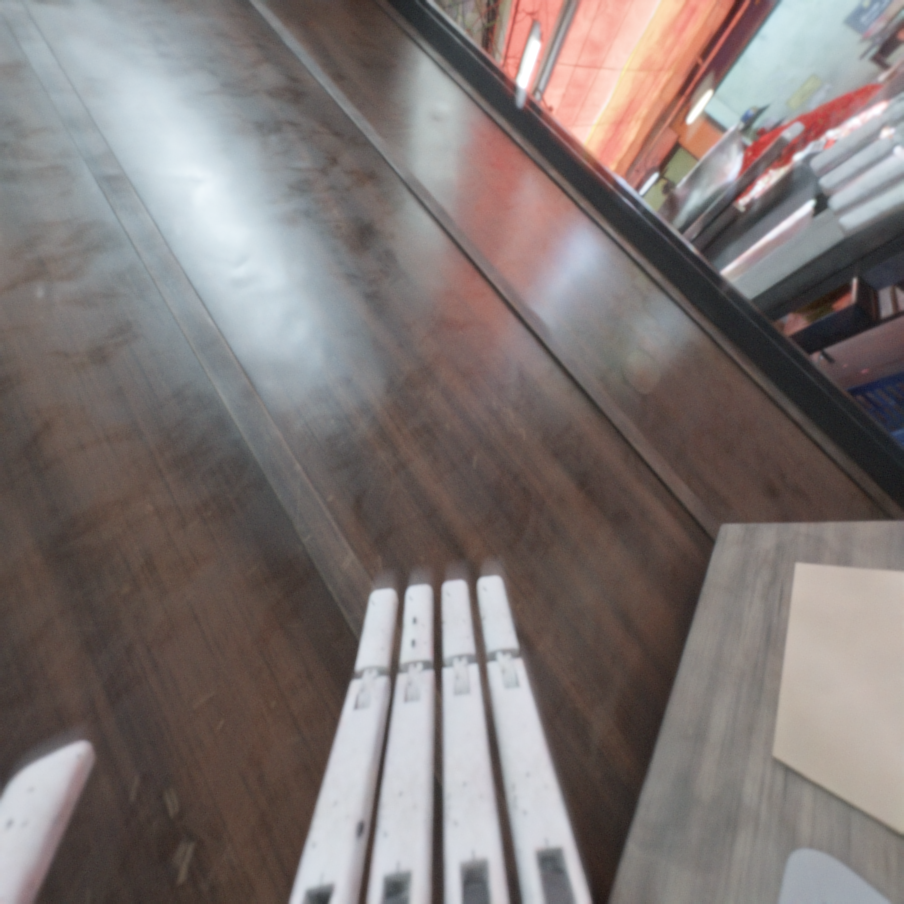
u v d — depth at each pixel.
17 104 0.292
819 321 1.043
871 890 0.114
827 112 1.928
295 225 0.332
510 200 0.493
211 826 0.150
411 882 0.058
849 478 0.448
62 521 0.180
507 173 0.529
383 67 0.559
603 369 0.385
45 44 0.327
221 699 0.169
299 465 0.227
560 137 0.606
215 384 0.233
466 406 0.300
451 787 0.068
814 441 0.458
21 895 0.054
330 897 0.060
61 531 0.178
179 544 0.191
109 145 0.304
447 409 0.292
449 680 0.091
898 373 0.850
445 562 0.234
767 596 0.222
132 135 0.318
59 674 0.156
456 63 0.655
